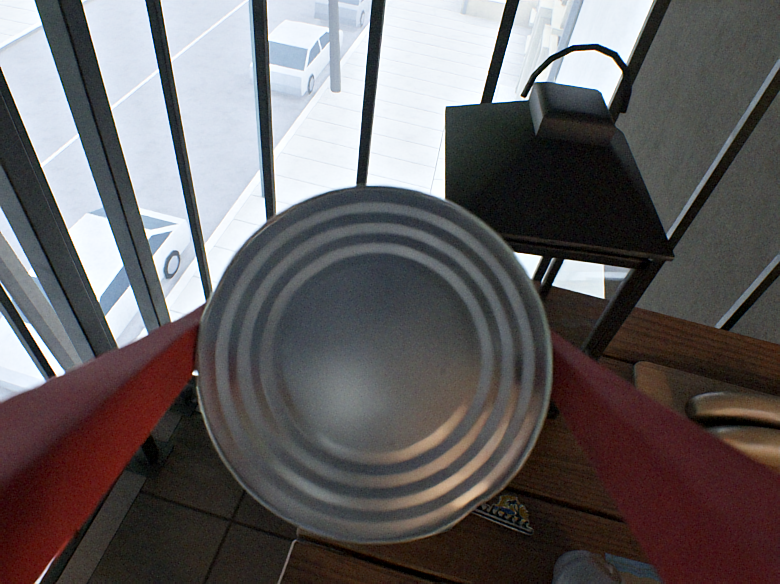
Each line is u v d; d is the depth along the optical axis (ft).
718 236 8.256
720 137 9.030
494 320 0.388
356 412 0.369
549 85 1.036
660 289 9.947
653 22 1.497
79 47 2.020
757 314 6.725
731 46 9.449
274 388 0.369
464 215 0.399
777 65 1.506
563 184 1.000
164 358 0.316
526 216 0.994
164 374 0.318
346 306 0.380
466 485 0.367
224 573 3.244
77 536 2.980
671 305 9.304
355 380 0.372
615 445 0.280
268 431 0.364
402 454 0.367
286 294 0.379
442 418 0.372
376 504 0.361
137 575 3.179
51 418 0.222
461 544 1.229
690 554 0.209
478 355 0.382
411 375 0.375
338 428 0.366
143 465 3.610
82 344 2.607
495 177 0.996
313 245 0.387
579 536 1.268
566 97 1.010
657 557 0.232
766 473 0.225
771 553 0.174
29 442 0.203
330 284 0.381
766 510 0.197
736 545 0.184
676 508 0.221
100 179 2.464
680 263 9.376
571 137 1.000
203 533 3.384
